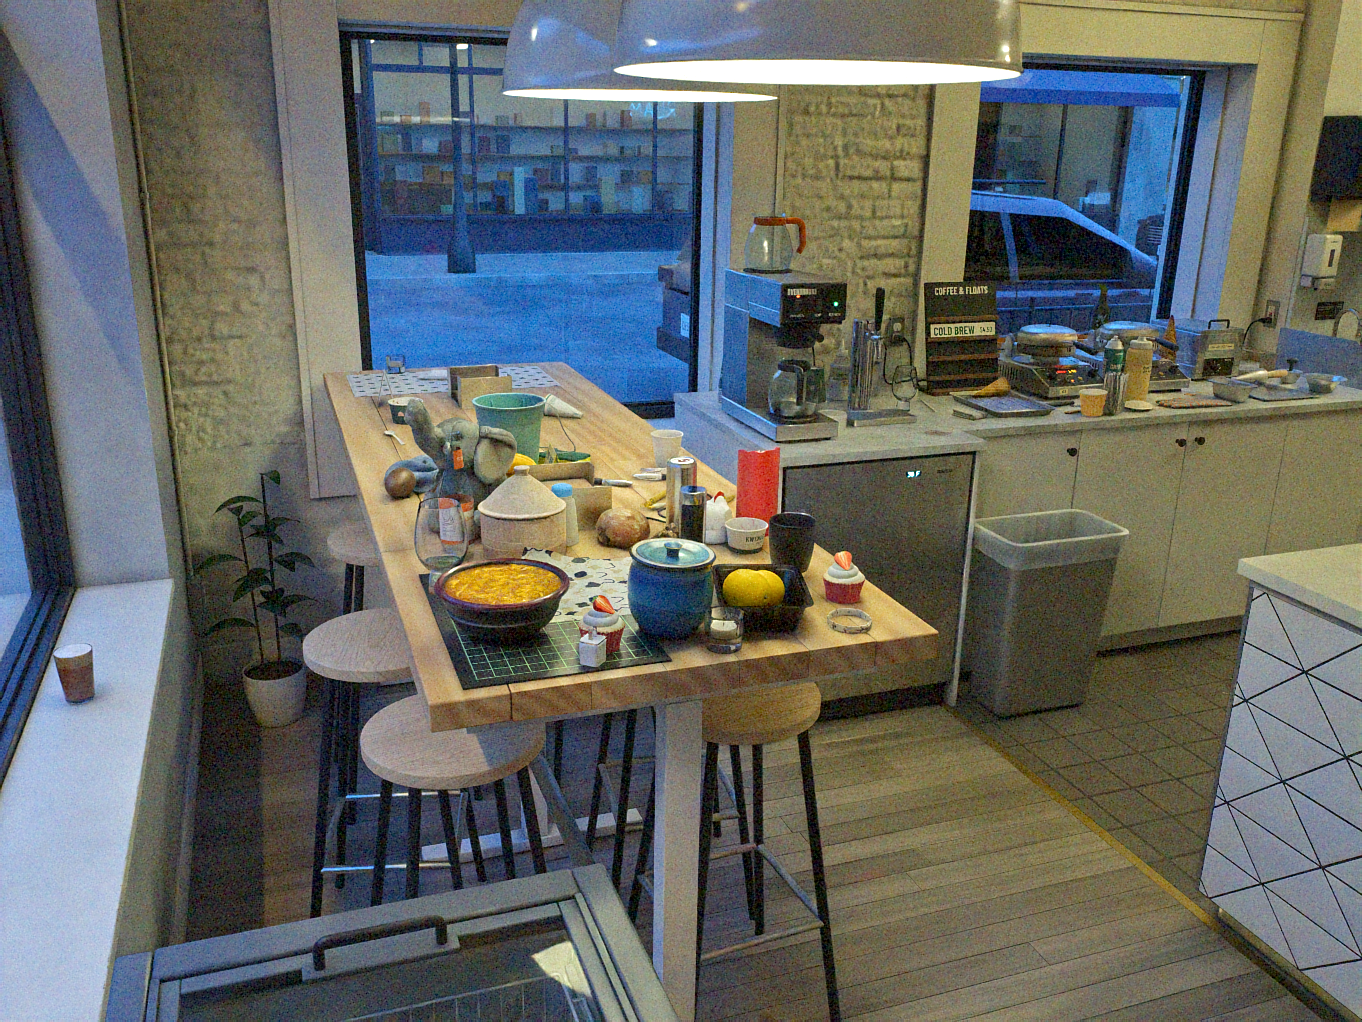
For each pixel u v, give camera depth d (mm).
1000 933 2712
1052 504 3873
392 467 2469
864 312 4291
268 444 3707
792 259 4140
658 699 1629
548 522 1970
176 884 2613
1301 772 2454
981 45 1400
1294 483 4226
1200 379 4517
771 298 3351
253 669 3638
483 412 2498
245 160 3447
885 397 4097
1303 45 4593
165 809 2580
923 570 3602
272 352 3632
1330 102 4534
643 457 2711
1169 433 3954
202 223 3457
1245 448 4093
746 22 1354
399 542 2114
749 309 3510
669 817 1788
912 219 4253
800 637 1735
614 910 1425
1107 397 3878
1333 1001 2483
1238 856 2642
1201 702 3866
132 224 3043
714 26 1374
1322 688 2384
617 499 2389
